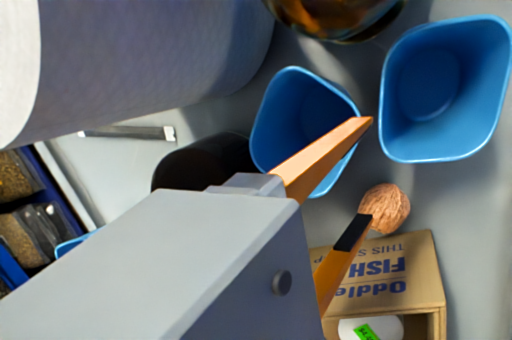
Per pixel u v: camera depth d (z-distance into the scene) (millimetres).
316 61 262
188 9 149
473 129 205
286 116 258
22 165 1231
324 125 285
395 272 272
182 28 151
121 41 121
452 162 282
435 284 243
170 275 62
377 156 293
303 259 80
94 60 115
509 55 164
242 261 62
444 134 229
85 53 110
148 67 144
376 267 288
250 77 274
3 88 105
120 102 146
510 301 344
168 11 137
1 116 111
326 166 115
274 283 70
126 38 123
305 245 79
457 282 348
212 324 58
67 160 370
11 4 90
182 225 75
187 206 81
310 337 96
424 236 309
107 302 60
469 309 364
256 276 65
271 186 88
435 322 236
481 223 306
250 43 227
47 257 1336
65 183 375
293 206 72
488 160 275
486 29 172
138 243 73
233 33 198
